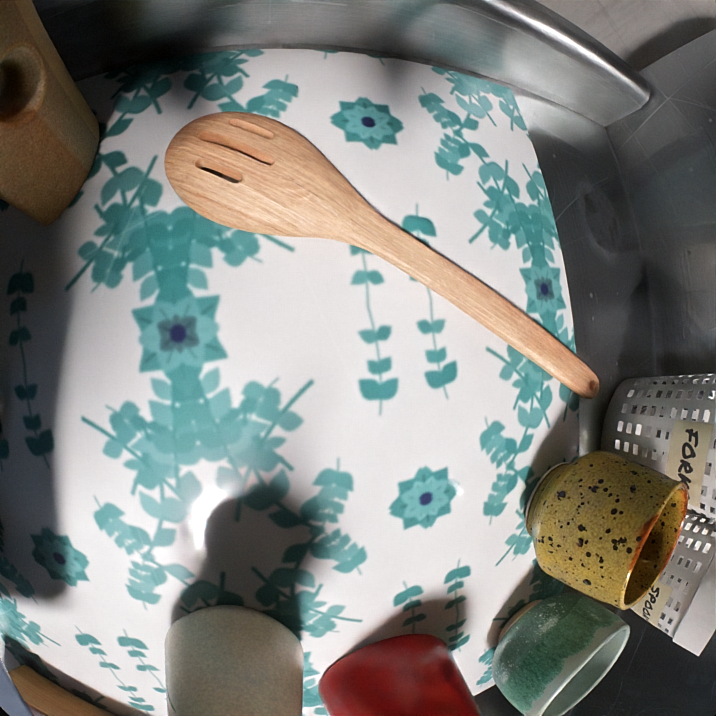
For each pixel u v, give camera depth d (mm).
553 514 144
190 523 123
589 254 199
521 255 175
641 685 168
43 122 62
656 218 206
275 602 133
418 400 155
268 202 119
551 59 147
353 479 145
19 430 96
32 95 51
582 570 117
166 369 121
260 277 133
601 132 220
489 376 167
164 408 121
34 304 100
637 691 169
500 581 175
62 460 104
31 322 100
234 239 129
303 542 138
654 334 233
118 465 113
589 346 197
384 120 150
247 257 131
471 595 168
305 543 138
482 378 166
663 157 177
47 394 103
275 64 132
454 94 165
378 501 149
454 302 154
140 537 115
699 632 81
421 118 157
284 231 128
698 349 188
